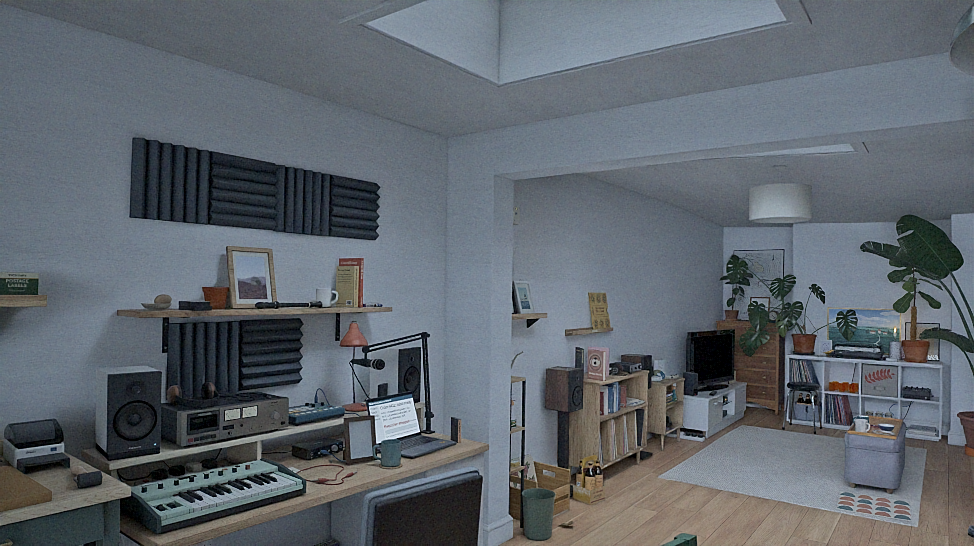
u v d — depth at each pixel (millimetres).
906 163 3673
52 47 2037
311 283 2895
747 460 5242
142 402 1997
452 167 3650
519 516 3847
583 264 5009
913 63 2263
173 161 2361
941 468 5021
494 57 2656
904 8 1871
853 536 3606
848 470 4474
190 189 2399
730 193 5439
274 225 2697
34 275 1889
